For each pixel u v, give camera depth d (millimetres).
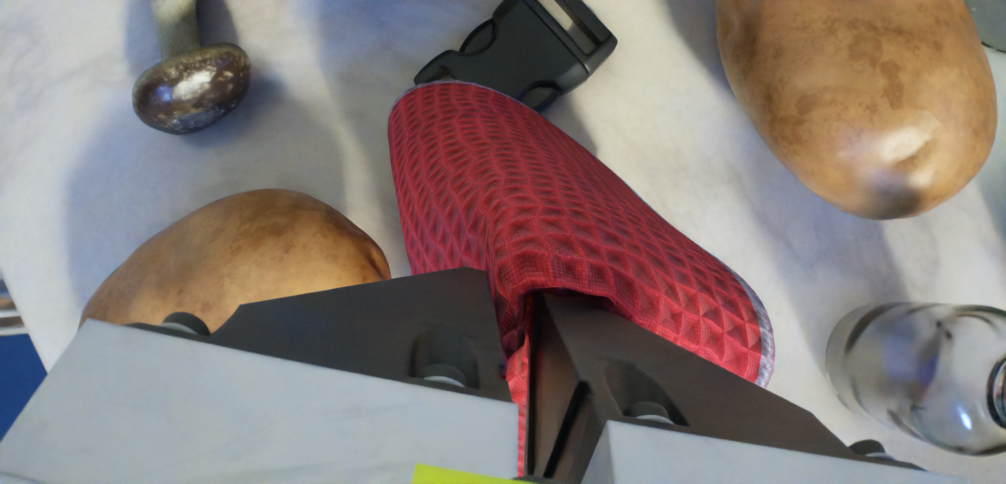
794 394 259
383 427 71
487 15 262
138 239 262
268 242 200
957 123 195
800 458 80
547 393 112
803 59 202
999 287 259
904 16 196
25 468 58
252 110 262
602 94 261
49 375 67
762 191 260
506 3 253
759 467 78
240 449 65
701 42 261
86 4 264
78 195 263
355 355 85
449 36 262
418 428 72
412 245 186
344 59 262
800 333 259
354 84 262
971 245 259
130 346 72
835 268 260
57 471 59
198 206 262
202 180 262
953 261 259
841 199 213
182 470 62
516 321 129
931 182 199
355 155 262
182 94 234
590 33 254
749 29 215
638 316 136
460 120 207
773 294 260
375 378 76
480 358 94
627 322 127
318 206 213
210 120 250
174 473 62
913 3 197
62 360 69
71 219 263
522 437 158
